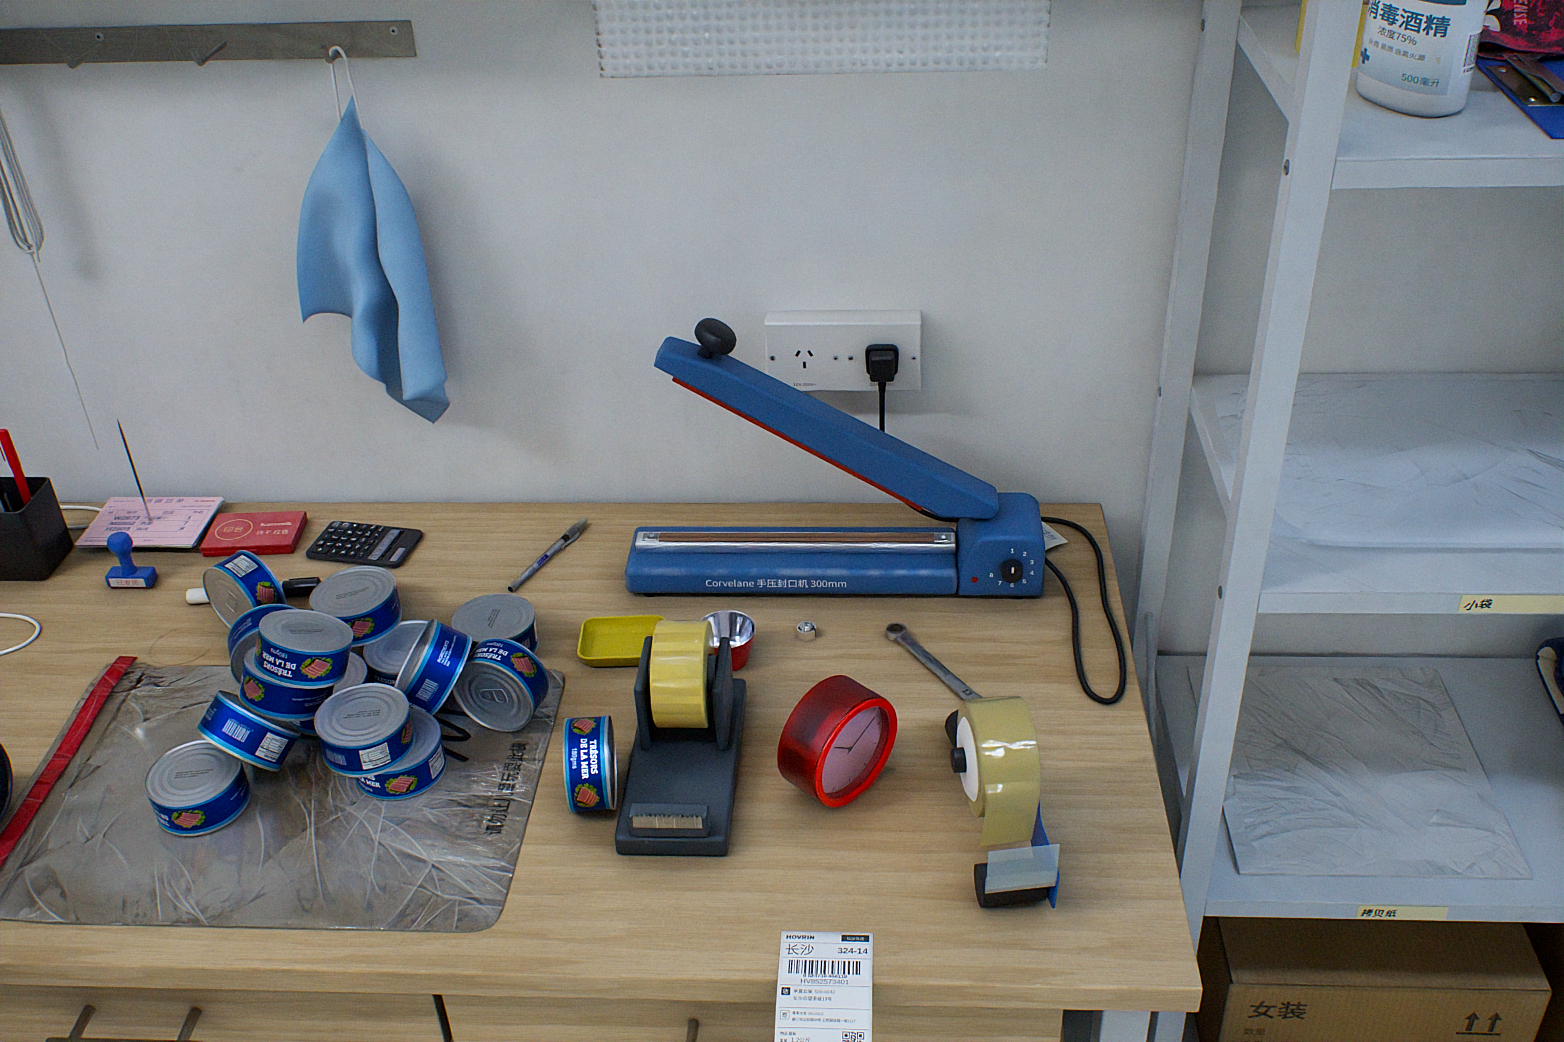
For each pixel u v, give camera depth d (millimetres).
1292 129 1126
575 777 1332
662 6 1311
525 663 1446
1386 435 1515
